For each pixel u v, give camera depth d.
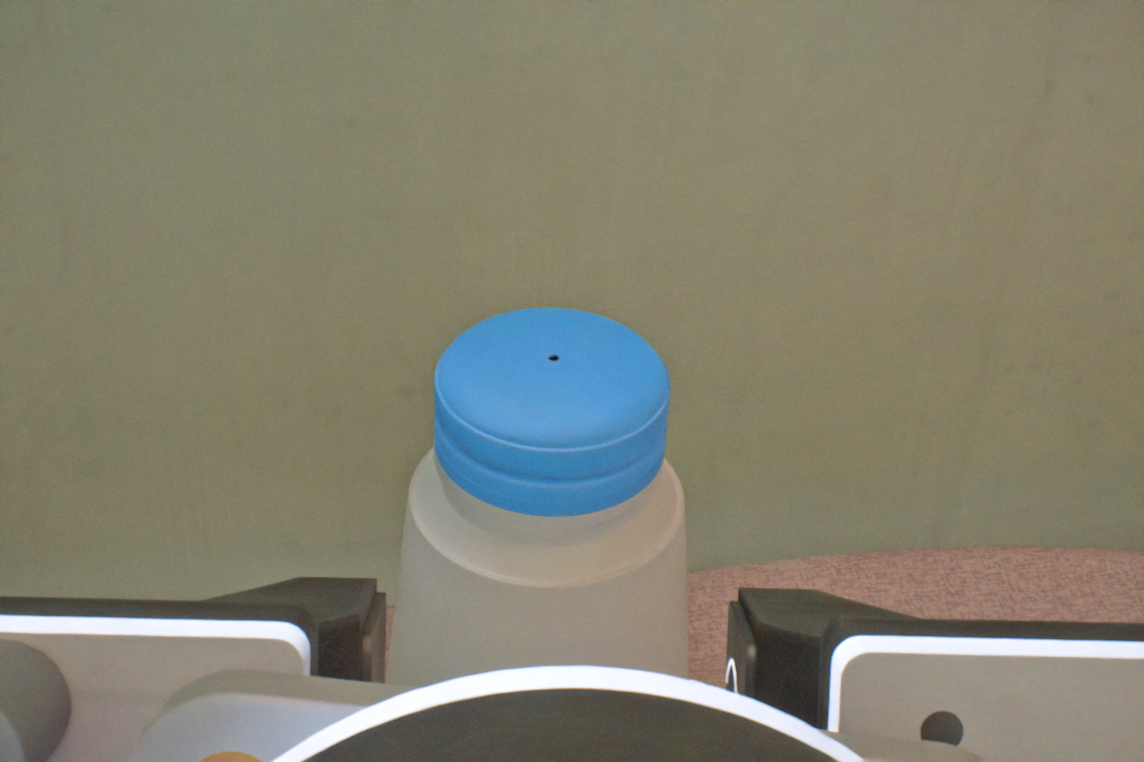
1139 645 0.140
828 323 0.476
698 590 0.446
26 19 0.386
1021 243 0.473
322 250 0.434
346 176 0.423
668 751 0.100
